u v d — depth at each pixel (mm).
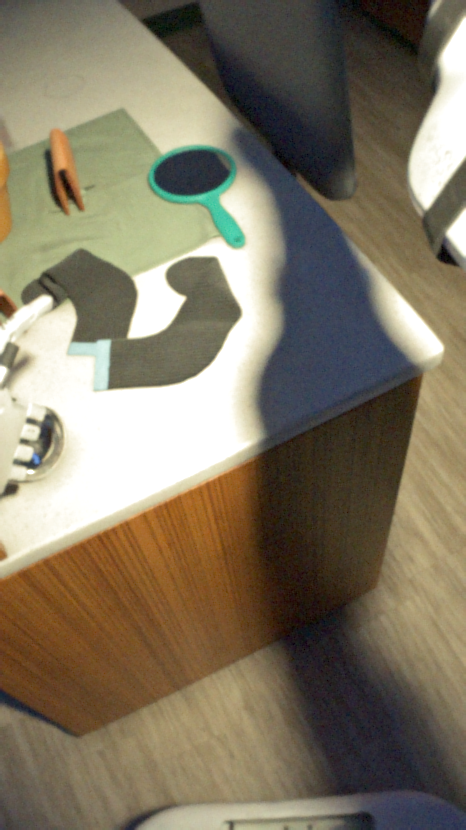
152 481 775
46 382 858
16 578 774
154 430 809
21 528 760
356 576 1324
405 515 1524
